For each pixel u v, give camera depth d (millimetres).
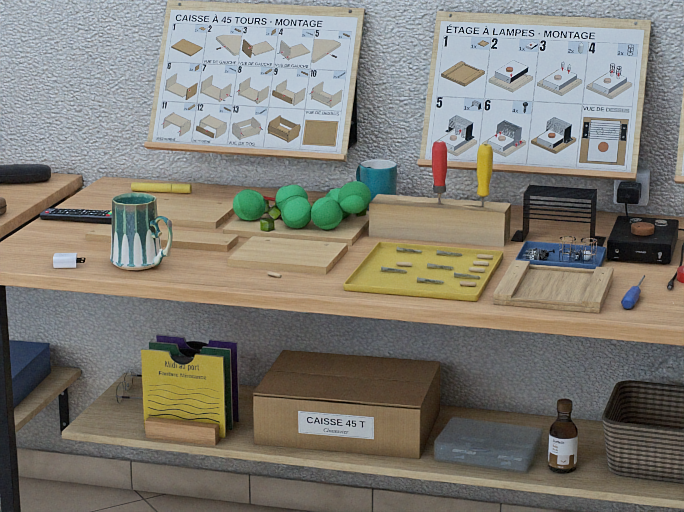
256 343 3916
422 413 3551
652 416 3634
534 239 3411
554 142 3444
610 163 3409
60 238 3432
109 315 3997
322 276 3194
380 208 3410
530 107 3470
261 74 3624
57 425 4126
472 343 3774
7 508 3435
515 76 3490
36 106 3886
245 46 3644
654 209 3574
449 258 3285
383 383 3641
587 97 3445
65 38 3817
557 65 3473
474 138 3486
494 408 3806
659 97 3502
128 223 3194
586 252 3259
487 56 3512
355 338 3846
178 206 3595
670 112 3505
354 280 3161
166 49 3687
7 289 4050
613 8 3473
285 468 3993
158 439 3660
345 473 3954
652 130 3526
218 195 3731
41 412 4127
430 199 3438
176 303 3941
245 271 3224
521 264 3187
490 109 3489
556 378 3745
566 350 3720
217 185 3810
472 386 3805
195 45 3673
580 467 3515
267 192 3753
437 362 3757
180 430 3639
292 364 3750
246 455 3597
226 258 3301
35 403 3854
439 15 3554
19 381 3844
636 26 3450
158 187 3749
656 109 3511
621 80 3435
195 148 3613
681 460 3411
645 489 3415
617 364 3698
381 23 3612
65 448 4139
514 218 3552
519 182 3635
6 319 3331
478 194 3373
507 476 3476
